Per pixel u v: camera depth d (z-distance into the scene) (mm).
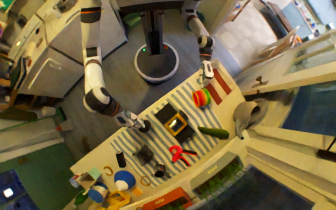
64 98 1538
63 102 1537
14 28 361
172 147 586
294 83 283
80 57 1105
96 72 353
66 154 1401
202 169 484
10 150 484
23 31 482
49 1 485
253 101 551
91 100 279
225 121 607
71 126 1464
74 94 1535
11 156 459
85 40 378
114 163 612
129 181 547
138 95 1520
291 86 308
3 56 408
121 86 1525
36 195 504
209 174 423
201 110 610
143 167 609
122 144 613
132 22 1538
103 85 330
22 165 565
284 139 280
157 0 334
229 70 1508
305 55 270
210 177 399
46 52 670
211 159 492
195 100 605
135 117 430
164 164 608
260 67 889
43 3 482
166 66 1258
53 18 612
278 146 286
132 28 1539
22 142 662
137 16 1540
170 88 1516
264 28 1510
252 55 1506
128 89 1523
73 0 548
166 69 1257
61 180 1000
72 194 986
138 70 1262
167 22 1533
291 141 239
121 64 1531
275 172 257
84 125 1525
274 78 468
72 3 563
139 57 1265
